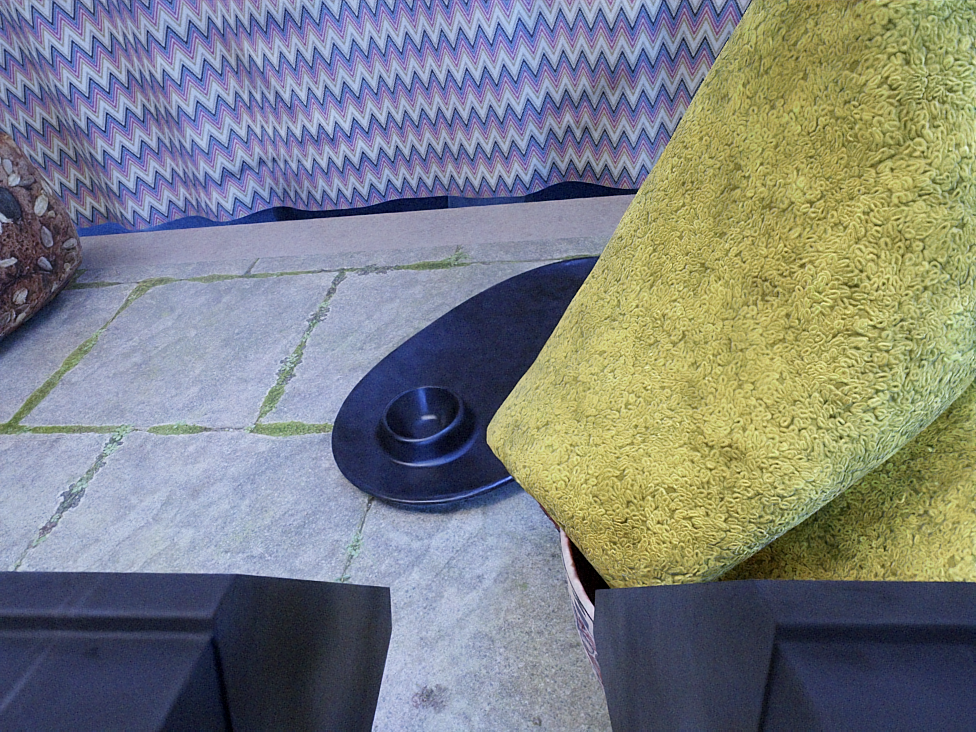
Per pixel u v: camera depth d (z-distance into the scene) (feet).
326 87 1.667
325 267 1.604
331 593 0.291
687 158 0.554
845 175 0.442
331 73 1.648
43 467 1.184
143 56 1.680
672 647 0.260
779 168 0.483
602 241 1.497
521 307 1.308
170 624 0.169
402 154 1.783
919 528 0.528
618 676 0.371
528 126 1.662
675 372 0.538
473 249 1.560
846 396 0.452
